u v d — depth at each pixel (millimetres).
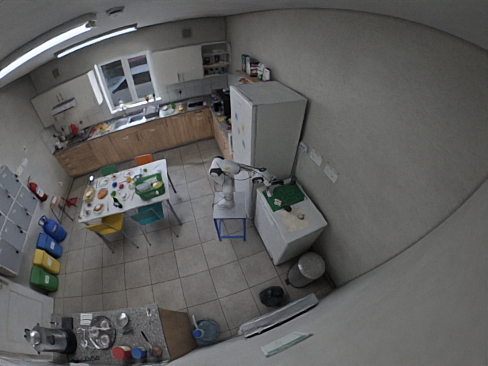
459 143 521
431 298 206
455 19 213
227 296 1960
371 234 1279
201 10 1561
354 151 1303
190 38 2982
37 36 395
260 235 2514
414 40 563
